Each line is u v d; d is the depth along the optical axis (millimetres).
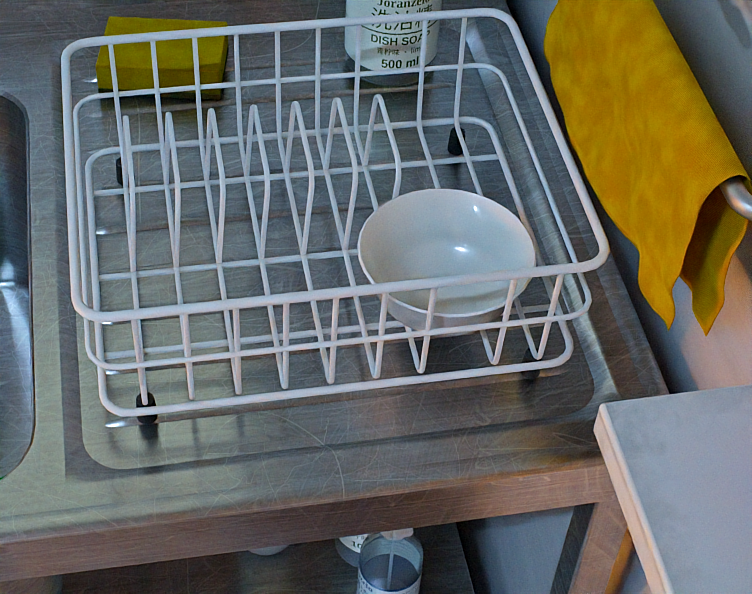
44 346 921
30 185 1026
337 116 1108
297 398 907
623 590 1132
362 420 901
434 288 821
